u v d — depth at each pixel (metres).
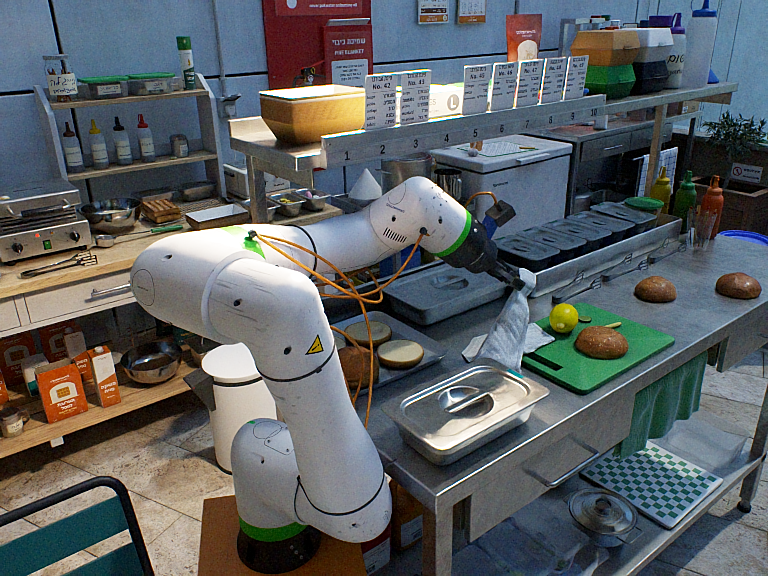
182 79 2.705
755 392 2.821
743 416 2.660
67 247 2.246
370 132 1.097
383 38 3.440
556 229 1.808
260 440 1.083
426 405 1.090
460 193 3.276
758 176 4.334
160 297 0.816
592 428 1.236
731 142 4.193
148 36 2.715
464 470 1.025
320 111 1.116
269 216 2.547
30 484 2.350
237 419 2.269
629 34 1.571
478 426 1.022
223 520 1.255
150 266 0.828
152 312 0.850
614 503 1.774
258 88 3.089
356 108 1.161
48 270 2.088
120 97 2.546
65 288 2.153
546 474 1.179
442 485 0.994
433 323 1.487
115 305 2.276
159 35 2.741
